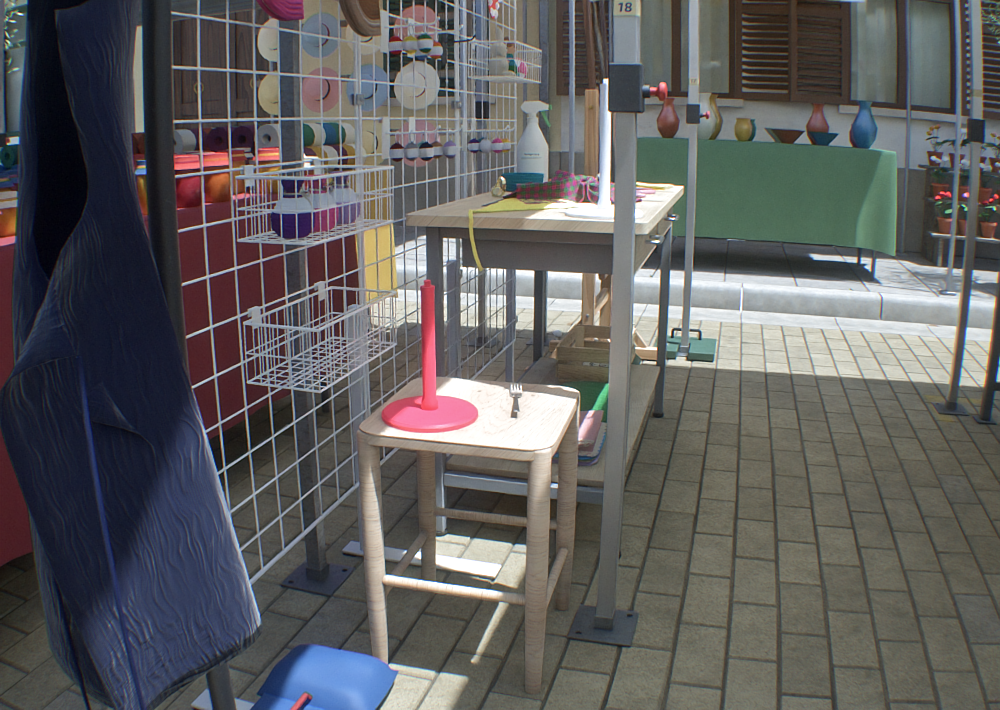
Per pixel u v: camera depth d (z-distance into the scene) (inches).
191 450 27.56
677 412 109.23
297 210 47.44
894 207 169.21
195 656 28.98
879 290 167.03
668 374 125.99
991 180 211.43
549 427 52.76
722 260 202.93
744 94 229.88
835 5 215.58
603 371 96.13
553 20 242.18
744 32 225.28
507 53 91.85
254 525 78.25
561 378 98.33
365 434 52.24
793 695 52.10
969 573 64.81
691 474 89.53
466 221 66.76
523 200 78.40
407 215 68.20
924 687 50.57
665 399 114.78
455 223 67.08
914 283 175.95
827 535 74.26
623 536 76.08
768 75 226.97
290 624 62.04
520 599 52.50
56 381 24.12
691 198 130.59
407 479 89.32
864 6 219.88
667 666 56.39
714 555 71.88
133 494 26.56
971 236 100.23
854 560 69.26
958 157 156.46
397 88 224.02
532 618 52.15
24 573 66.73
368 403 69.88
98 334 25.14
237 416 82.65
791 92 221.73
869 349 139.58
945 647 54.82
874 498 81.37
